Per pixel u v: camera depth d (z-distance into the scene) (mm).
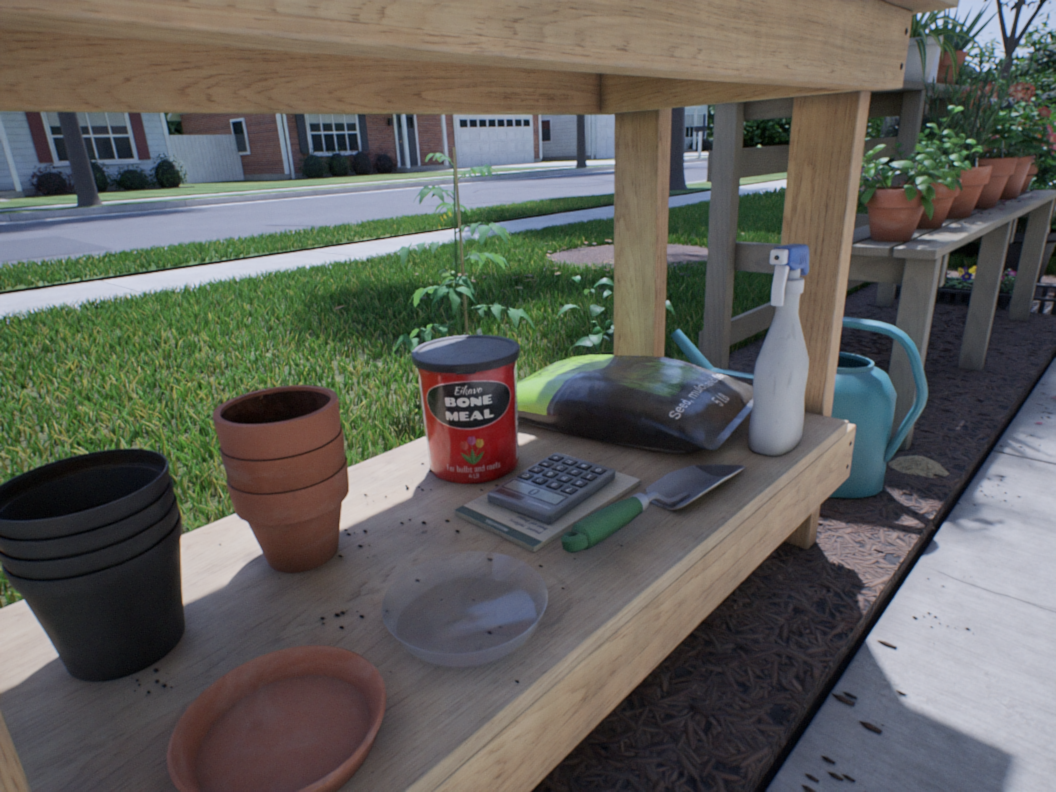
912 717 833
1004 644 944
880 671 906
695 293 2975
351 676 546
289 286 3550
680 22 508
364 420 1718
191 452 1579
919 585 1073
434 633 608
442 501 838
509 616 625
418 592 666
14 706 550
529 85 993
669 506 796
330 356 2336
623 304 1240
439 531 771
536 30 405
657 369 1054
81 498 613
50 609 532
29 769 492
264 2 290
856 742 803
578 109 1080
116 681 571
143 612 564
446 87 887
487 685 546
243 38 298
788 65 646
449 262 4191
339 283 3553
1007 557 1133
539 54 411
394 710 526
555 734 586
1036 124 2025
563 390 1004
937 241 1368
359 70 793
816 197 961
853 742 803
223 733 505
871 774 762
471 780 511
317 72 757
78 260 5089
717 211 1593
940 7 849
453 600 651
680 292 2981
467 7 366
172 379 2085
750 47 588
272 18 294
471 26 370
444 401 840
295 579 696
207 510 1317
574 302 2853
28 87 578
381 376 2047
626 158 1152
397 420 1663
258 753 487
